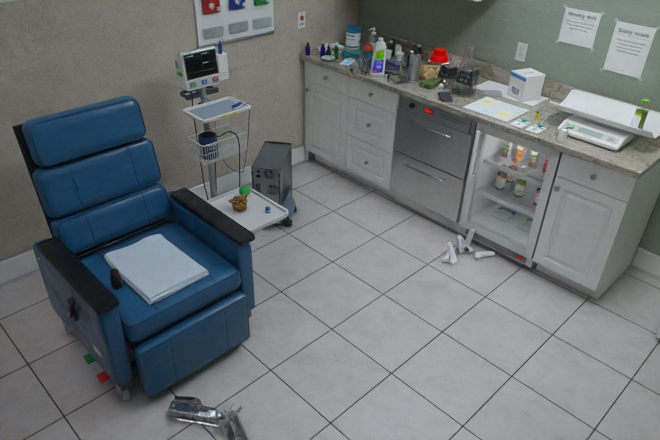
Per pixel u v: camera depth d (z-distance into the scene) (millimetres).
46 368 2799
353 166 4328
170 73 3557
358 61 4122
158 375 2533
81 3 3013
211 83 3279
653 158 2908
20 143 2535
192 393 2695
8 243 3267
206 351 2698
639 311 3276
